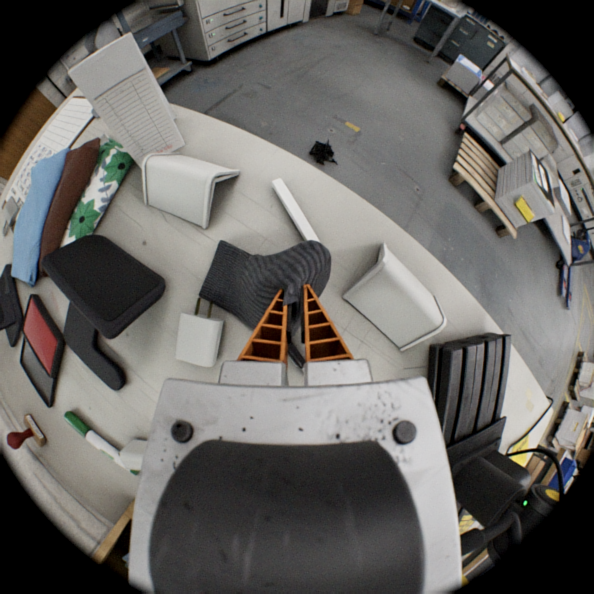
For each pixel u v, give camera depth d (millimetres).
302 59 1203
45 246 145
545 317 1297
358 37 1309
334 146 1157
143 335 189
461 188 1238
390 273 171
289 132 1138
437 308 189
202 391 51
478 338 199
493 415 180
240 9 709
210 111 1105
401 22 1494
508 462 131
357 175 1157
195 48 917
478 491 116
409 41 1413
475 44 918
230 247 184
